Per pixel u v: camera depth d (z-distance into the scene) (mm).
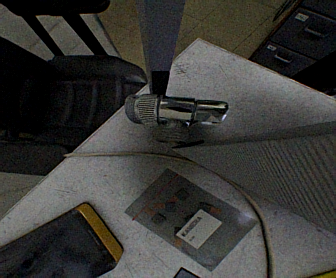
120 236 74
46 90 373
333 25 433
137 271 71
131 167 79
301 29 485
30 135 567
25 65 304
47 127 343
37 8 224
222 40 902
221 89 81
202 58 85
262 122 77
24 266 67
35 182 360
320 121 74
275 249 67
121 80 364
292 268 65
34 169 159
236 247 69
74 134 319
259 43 877
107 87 363
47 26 437
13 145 166
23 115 320
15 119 292
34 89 344
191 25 939
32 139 338
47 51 487
